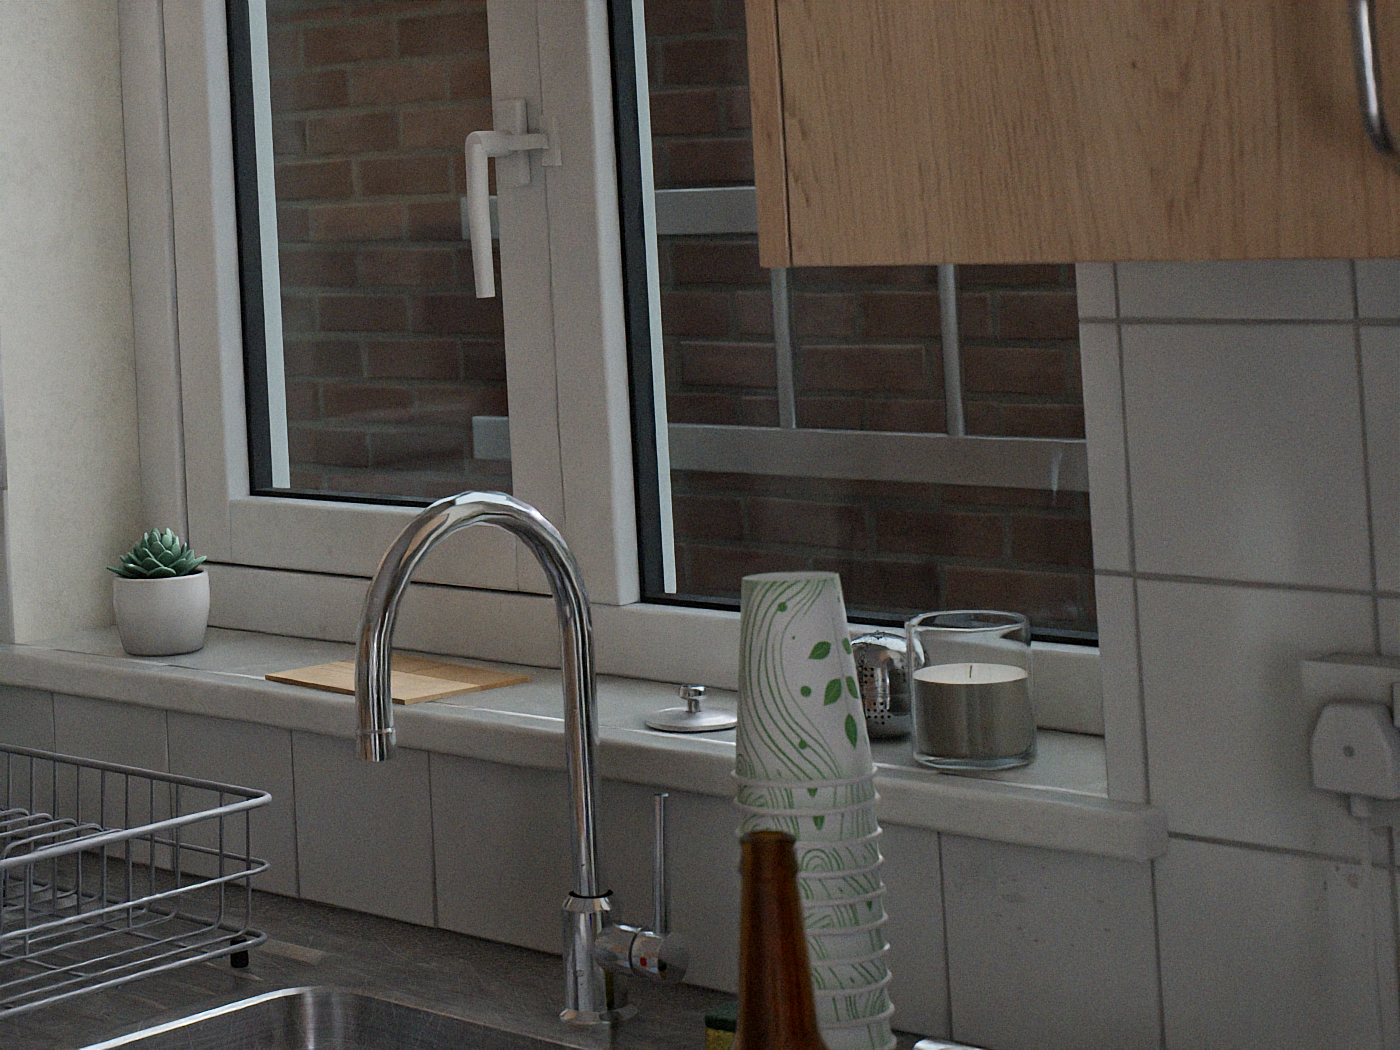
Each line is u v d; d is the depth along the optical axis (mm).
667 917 1928
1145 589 1782
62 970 2094
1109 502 1800
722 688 2224
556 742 2097
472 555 2422
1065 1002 1826
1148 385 1780
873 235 1542
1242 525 1735
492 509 1924
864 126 1546
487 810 2189
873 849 1620
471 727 2159
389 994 2056
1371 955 1619
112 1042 1980
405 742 2210
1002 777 1875
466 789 2204
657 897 1928
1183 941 1766
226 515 2648
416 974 2103
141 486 2726
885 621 2141
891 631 2118
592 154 2314
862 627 2142
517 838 2166
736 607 2242
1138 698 1787
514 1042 1962
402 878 2255
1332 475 1693
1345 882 1689
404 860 2254
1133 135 1429
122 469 2716
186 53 2682
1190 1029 1763
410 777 2248
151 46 2709
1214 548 1748
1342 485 1688
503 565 2396
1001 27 1484
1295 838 1712
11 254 2647
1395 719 1614
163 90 2706
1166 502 1771
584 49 2319
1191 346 1758
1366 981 1680
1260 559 1726
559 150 2337
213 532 2660
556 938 2139
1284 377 1714
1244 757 1735
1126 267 1790
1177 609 1767
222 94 2674
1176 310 1765
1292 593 1712
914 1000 1909
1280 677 1718
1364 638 1679
